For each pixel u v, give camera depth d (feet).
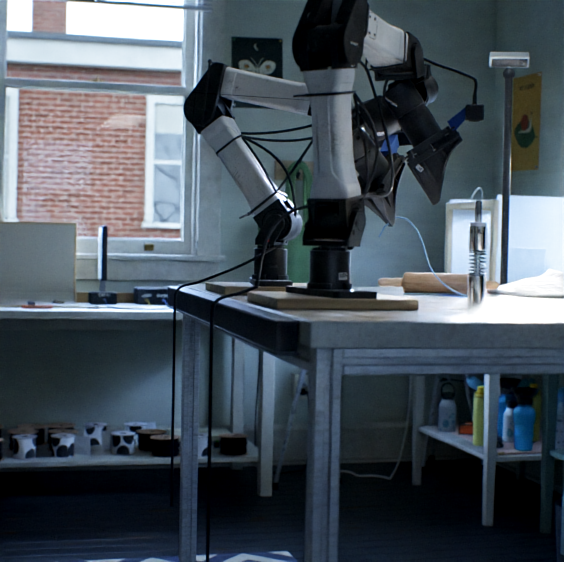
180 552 8.115
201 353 16.663
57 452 14.523
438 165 6.254
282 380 16.990
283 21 16.791
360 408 17.318
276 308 5.257
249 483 15.566
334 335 4.491
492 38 17.647
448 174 17.542
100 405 16.317
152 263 16.376
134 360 16.417
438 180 6.269
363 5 5.536
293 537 12.723
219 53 16.506
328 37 5.424
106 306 15.045
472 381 15.293
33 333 16.040
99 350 16.284
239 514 13.758
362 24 5.533
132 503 14.205
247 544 12.382
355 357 4.550
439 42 17.426
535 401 14.450
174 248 16.654
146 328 16.148
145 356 16.456
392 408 17.450
